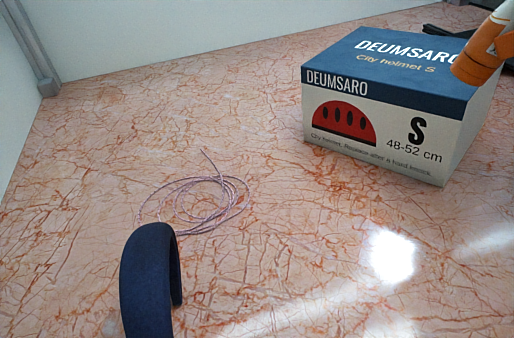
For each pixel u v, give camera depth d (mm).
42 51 917
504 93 714
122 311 292
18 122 766
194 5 983
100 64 1003
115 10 935
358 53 580
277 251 474
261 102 793
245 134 701
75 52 967
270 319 403
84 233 539
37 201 610
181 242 504
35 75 934
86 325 422
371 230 484
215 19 1021
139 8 948
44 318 435
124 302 293
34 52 912
